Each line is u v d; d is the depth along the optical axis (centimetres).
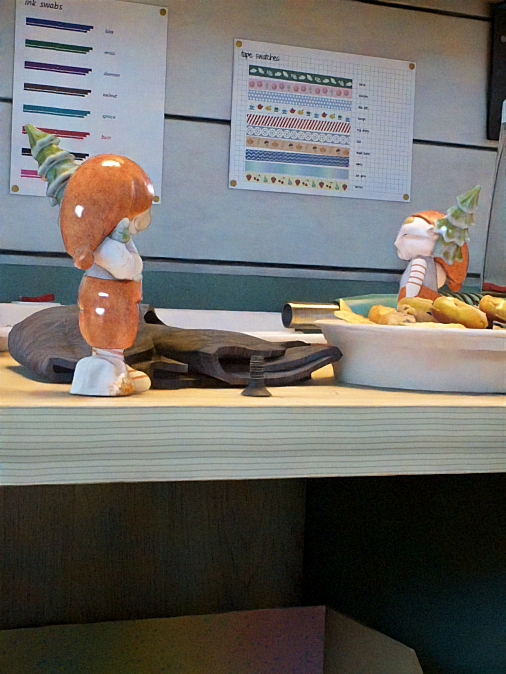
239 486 125.3
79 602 118.9
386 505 113.6
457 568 103.0
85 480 55.3
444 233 86.7
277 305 125.2
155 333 69.9
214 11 123.1
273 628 99.9
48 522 117.3
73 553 118.4
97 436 55.4
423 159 133.8
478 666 100.0
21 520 116.2
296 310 97.1
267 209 126.5
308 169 128.0
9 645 91.1
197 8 122.3
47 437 54.5
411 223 88.1
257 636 99.4
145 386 61.1
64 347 69.0
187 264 123.2
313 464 59.9
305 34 127.3
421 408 62.3
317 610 101.5
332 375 82.0
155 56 120.6
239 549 125.6
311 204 128.5
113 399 57.8
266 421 58.8
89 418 55.2
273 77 125.9
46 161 60.8
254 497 126.0
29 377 69.5
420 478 108.5
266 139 125.9
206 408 57.5
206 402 58.2
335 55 128.6
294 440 59.5
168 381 65.1
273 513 127.0
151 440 56.5
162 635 96.0
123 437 55.9
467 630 101.5
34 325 73.5
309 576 127.3
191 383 66.3
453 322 74.1
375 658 94.3
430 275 87.7
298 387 70.1
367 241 131.5
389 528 113.1
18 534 116.2
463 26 135.0
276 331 105.2
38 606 117.3
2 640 90.8
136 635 95.1
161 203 121.8
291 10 126.5
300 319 97.2
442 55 134.1
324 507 124.6
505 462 64.6
